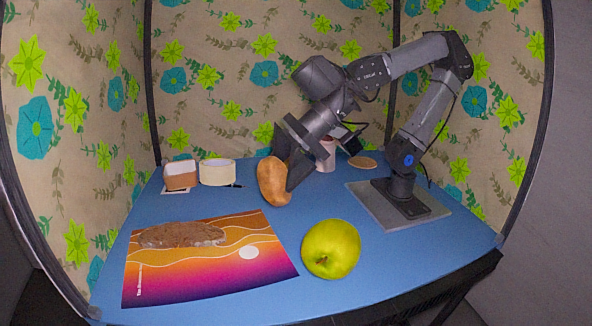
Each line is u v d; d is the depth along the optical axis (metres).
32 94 0.163
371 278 0.352
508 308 0.658
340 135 0.466
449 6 0.452
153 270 0.343
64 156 0.253
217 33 0.618
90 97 0.324
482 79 0.425
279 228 0.475
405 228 0.464
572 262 0.367
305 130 0.402
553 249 0.484
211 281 0.341
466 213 0.501
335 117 0.419
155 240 0.394
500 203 0.411
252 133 0.778
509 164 0.382
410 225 0.465
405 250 0.406
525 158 0.335
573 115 0.383
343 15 0.665
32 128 0.172
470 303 0.919
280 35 0.661
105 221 0.370
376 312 0.293
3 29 0.070
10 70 0.108
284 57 0.695
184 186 0.598
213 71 0.666
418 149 0.482
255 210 0.529
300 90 0.751
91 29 0.278
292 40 0.676
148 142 0.659
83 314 0.214
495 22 0.328
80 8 0.221
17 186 0.133
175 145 0.734
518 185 0.357
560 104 0.438
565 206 0.448
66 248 0.230
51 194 0.214
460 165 0.545
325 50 0.709
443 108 0.451
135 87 0.542
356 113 0.825
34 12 0.115
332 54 0.719
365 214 0.519
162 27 0.565
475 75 0.444
